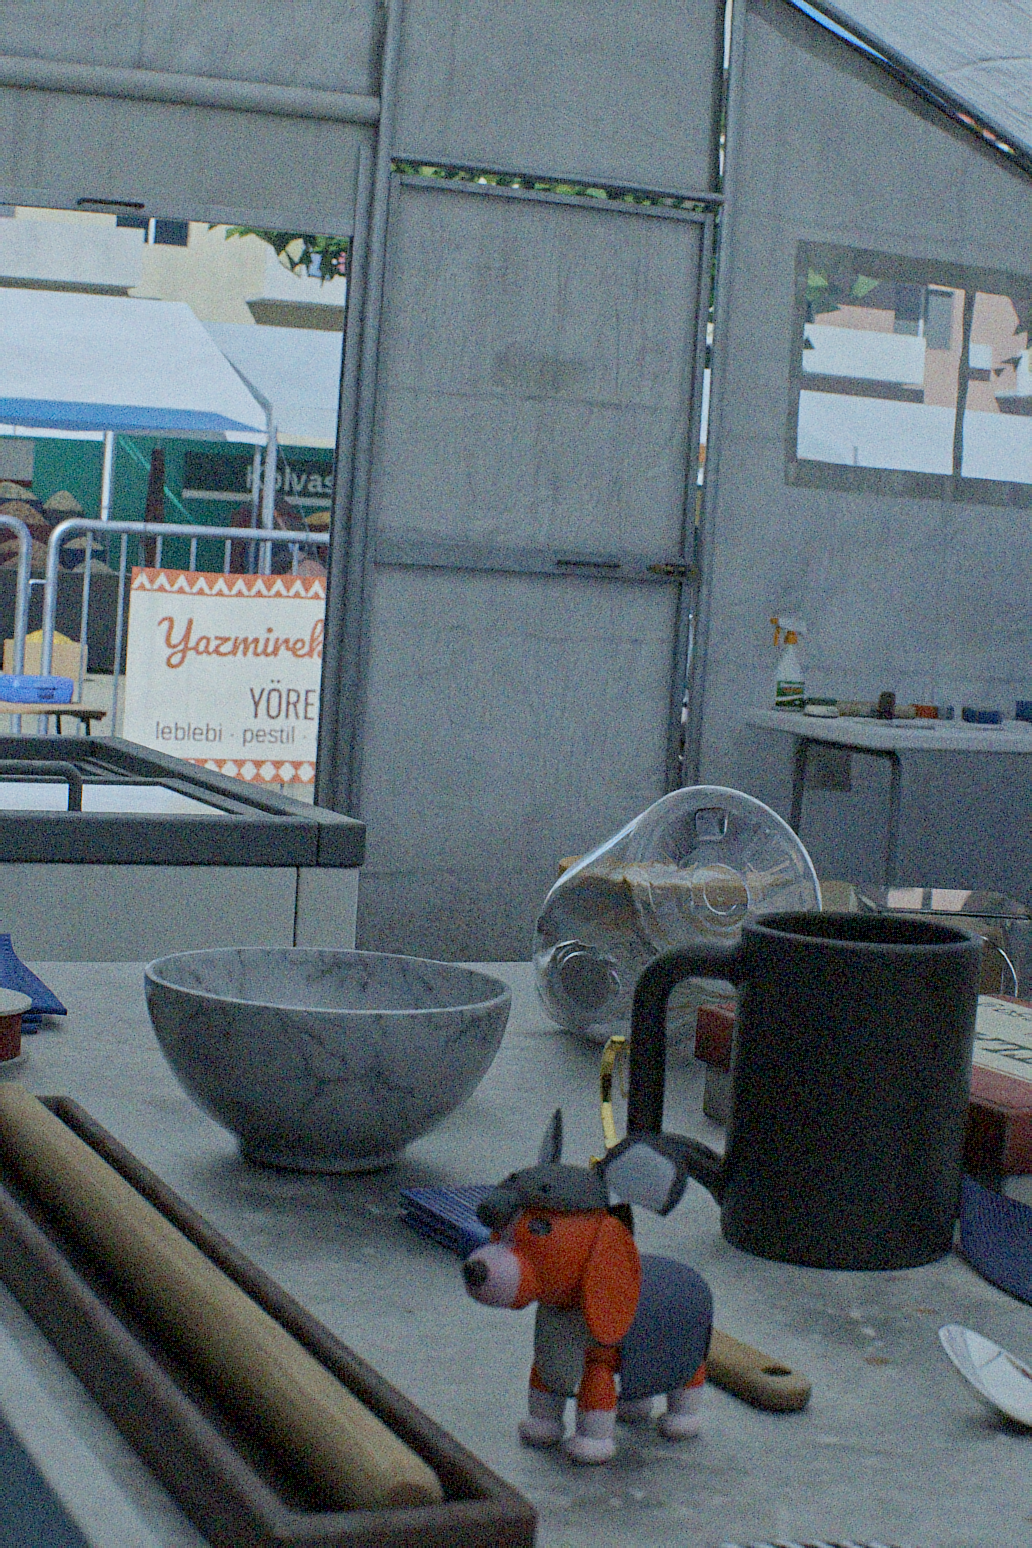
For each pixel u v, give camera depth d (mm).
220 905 1910
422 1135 892
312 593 8222
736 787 6410
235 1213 825
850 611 6507
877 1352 715
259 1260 772
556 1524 568
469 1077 883
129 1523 371
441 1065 865
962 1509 589
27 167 5516
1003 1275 794
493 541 6077
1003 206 6581
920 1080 799
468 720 6097
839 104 6342
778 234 6314
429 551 5982
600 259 6121
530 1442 624
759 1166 812
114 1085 1005
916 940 860
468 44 5916
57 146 5539
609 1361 614
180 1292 641
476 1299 594
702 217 6189
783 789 6488
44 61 5485
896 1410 663
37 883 1850
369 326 5838
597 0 6046
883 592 6533
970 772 6703
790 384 6359
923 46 6264
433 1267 779
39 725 7892
